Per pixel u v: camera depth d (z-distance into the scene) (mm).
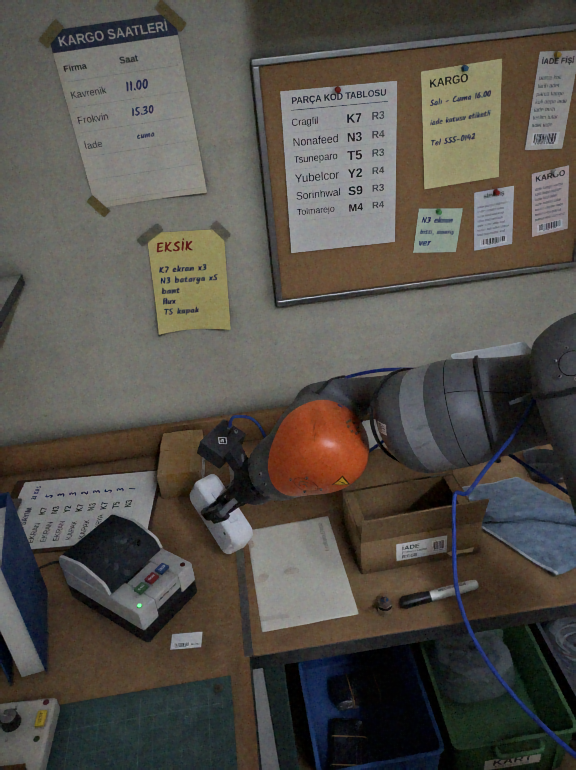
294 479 934
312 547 1242
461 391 780
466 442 784
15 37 1109
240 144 1238
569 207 1367
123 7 1106
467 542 1177
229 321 1402
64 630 1130
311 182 1275
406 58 1187
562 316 1511
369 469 1252
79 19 1107
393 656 1839
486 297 1463
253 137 1235
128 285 1349
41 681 1050
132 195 1260
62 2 1093
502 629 1852
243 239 1330
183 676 1035
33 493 1442
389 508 1285
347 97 1207
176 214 1289
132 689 1024
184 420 1527
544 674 1612
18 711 966
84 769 920
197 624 1116
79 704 1005
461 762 1499
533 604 1091
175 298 1373
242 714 973
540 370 674
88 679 1045
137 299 1366
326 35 1164
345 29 1163
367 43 1179
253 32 1148
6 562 965
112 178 1239
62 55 1130
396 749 1631
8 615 987
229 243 1331
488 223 1361
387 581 1158
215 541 1278
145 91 1173
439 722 1626
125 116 1189
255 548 1252
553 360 658
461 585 1116
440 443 791
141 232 1298
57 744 954
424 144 1265
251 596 1157
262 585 1175
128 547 1102
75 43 1123
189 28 1133
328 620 1100
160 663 1059
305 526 1290
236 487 1067
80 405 1475
